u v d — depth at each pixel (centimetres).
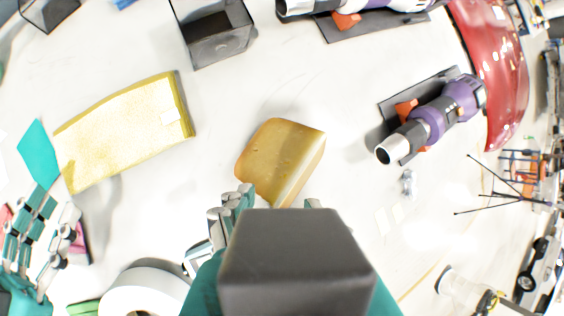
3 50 12.6
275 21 27.4
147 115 22.1
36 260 19.8
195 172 27.2
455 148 42.0
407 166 37.4
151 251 26.4
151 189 25.7
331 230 5.4
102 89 21.7
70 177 19.6
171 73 23.0
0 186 16.3
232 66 26.7
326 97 31.1
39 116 18.5
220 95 26.8
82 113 19.4
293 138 23.2
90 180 20.8
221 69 26.4
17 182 17.9
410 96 35.0
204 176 27.6
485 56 57.0
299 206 31.9
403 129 28.4
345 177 33.6
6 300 6.5
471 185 188.7
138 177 24.9
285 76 29.0
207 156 27.4
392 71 34.2
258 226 5.6
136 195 25.1
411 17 31.3
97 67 20.9
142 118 21.9
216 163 27.8
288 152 22.7
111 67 21.7
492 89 60.3
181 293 25.1
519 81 66.9
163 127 23.0
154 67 23.7
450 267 192.5
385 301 5.3
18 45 14.1
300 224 5.7
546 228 476.7
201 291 5.7
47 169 20.0
